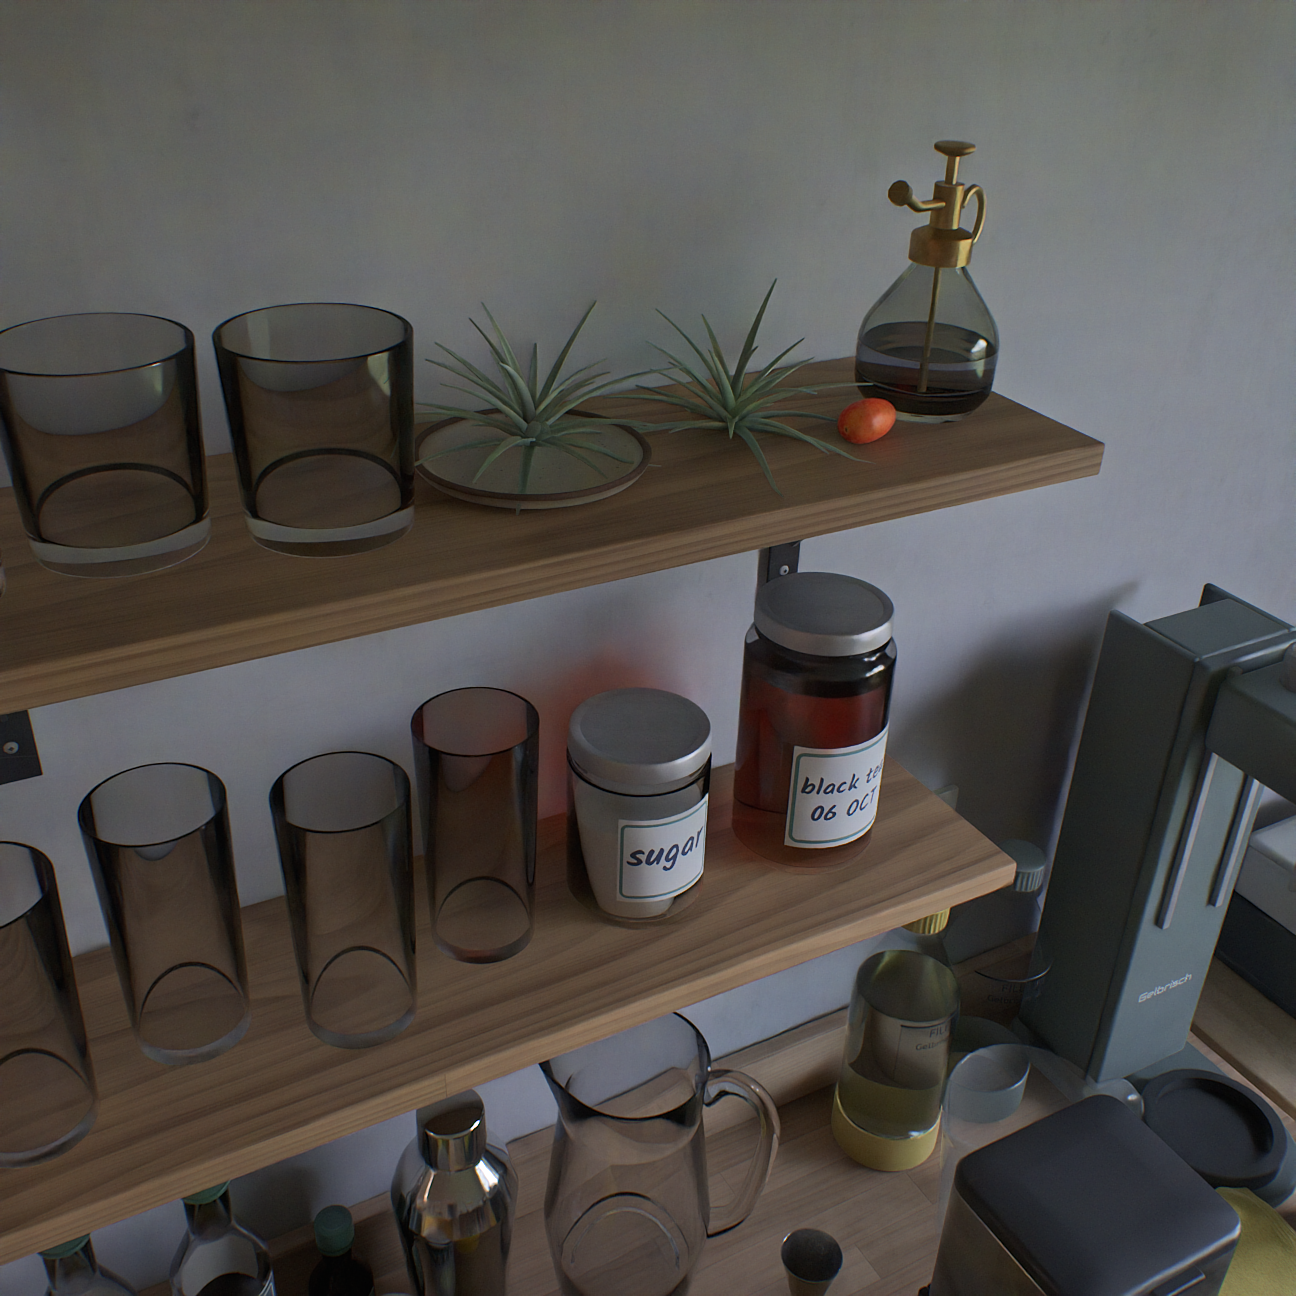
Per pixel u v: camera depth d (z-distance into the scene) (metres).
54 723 0.723
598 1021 0.764
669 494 0.668
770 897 0.855
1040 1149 0.839
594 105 0.709
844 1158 1.138
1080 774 1.108
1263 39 0.911
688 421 0.724
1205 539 1.135
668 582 0.880
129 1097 0.705
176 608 0.555
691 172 0.754
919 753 1.084
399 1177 0.908
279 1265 0.969
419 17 0.648
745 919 0.837
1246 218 0.982
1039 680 1.115
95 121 0.603
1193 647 0.993
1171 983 1.155
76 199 0.613
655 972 0.795
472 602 0.595
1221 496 1.119
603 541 0.621
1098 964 1.139
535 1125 1.067
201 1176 0.674
